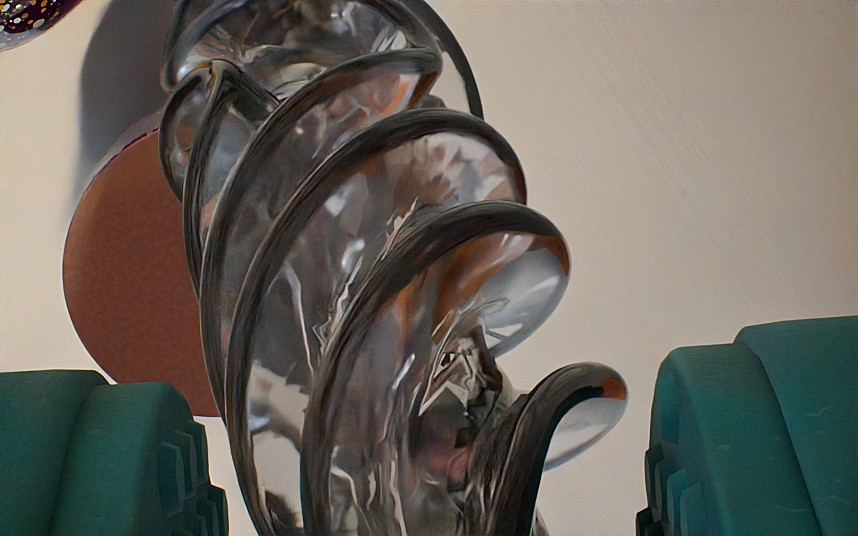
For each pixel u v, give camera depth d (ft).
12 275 0.719
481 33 0.715
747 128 0.742
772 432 0.260
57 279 0.722
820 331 0.280
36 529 0.247
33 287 0.721
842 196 0.756
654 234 0.750
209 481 0.329
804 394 0.264
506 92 0.723
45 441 0.264
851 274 0.768
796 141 0.746
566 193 0.740
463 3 0.710
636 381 0.769
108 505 0.254
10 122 0.700
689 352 0.288
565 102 0.728
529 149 0.732
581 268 0.750
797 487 0.249
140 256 0.645
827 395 0.263
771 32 0.731
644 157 0.739
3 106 0.698
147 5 0.694
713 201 0.749
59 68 0.696
